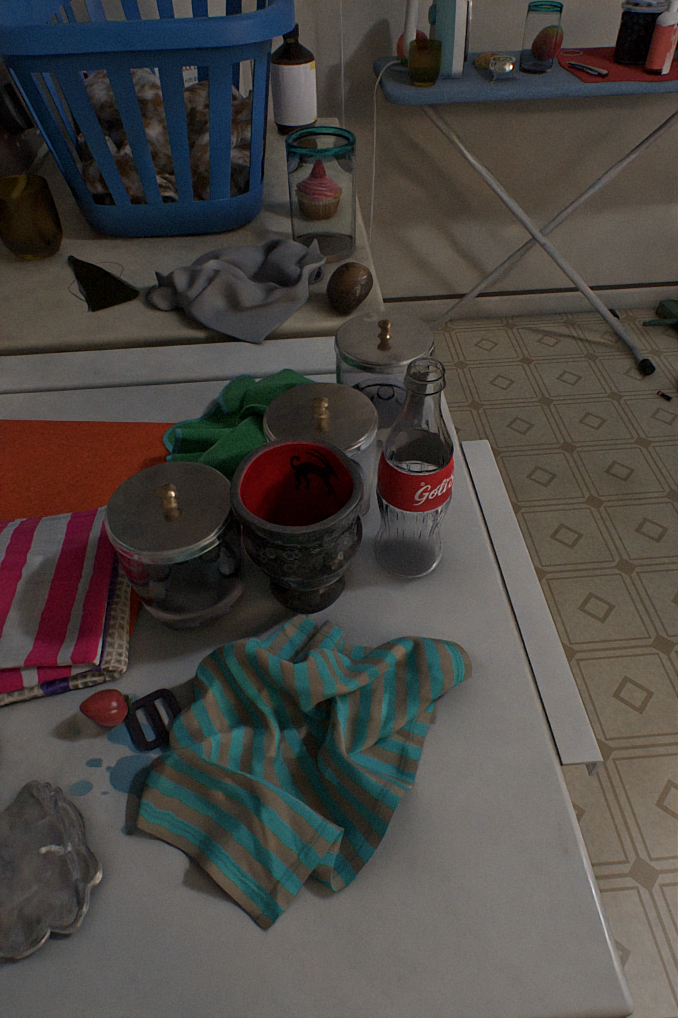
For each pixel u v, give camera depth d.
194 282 0.755
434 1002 0.323
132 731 0.418
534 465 1.937
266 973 0.333
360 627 0.472
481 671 0.446
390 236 2.255
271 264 0.796
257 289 0.776
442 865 0.365
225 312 0.760
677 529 1.756
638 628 1.549
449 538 0.527
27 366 0.704
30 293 0.812
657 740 1.364
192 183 0.898
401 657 0.430
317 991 0.327
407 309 2.449
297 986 0.329
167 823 0.379
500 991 0.325
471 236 2.277
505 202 1.903
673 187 2.209
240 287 0.746
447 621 0.474
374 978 0.330
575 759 0.404
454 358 2.321
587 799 1.286
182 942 0.342
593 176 2.163
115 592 0.475
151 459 0.593
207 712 0.411
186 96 0.947
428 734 0.416
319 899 0.355
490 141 2.062
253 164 0.863
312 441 0.443
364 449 0.473
